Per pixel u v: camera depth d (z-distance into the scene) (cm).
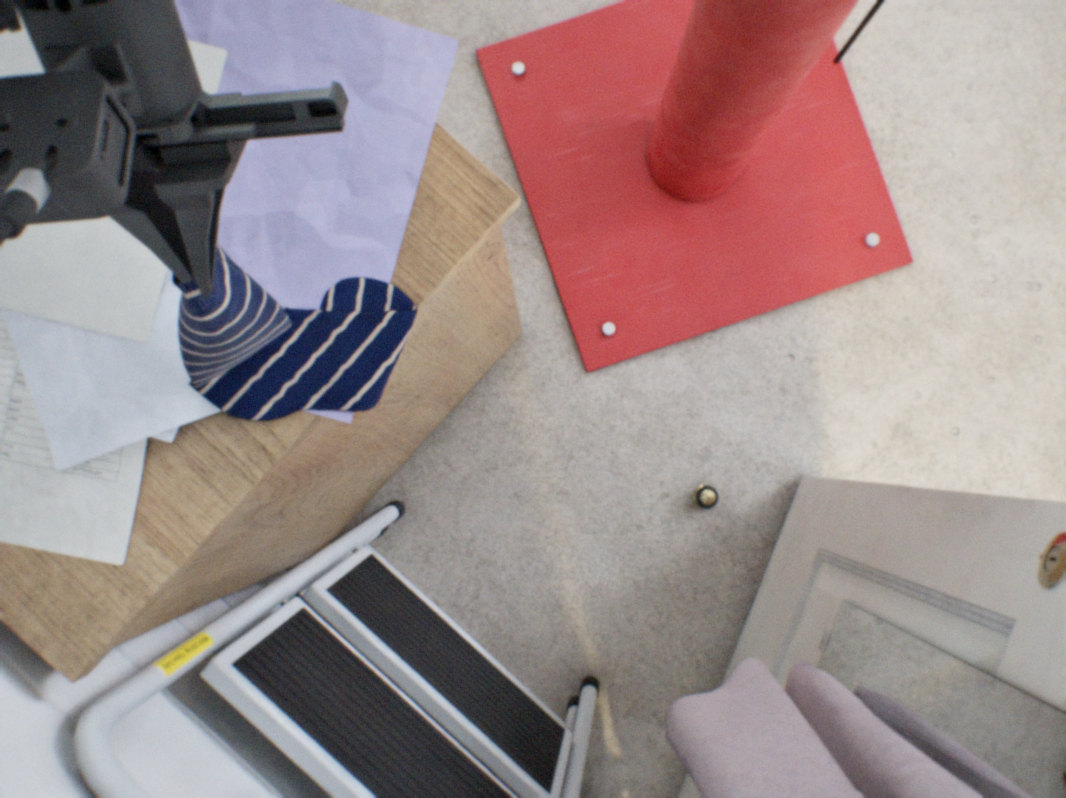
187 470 70.5
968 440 152.5
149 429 69.9
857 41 154.9
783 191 152.8
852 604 109.9
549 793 109.3
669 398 152.8
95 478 70.4
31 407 70.4
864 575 110.5
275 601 100.8
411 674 108.8
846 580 116.4
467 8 155.2
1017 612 74.8
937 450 152.4
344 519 143.4
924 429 152.6
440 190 71.3
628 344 151.9
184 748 80.9
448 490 152.2
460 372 127.6
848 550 117.4
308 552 137.4
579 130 153.2
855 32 106.6
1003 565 79.7
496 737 110.6
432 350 97.7
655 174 150.2
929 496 99.9
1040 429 152.5
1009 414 152.6
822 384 152.8
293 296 70.9
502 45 153.7
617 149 153.0
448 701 109.7
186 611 93.6
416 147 71.3
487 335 122.4
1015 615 74.9
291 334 70.6
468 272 83.5
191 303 49.9
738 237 152.5
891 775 70.5
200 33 71.6
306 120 44.0
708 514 152.1
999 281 153.4
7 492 70.3
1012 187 154.0
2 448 70.4
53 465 70.4
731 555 151.8
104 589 70.2
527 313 153.3
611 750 150.7
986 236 153.7
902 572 99.1
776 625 134.0
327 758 85.0
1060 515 74.2
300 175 71.3
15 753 64.7
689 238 152.5
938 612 89.6
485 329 117.1
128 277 70.7
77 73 36.4
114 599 70.2
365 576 119.8
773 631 134.3
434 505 152.1
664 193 152.8
